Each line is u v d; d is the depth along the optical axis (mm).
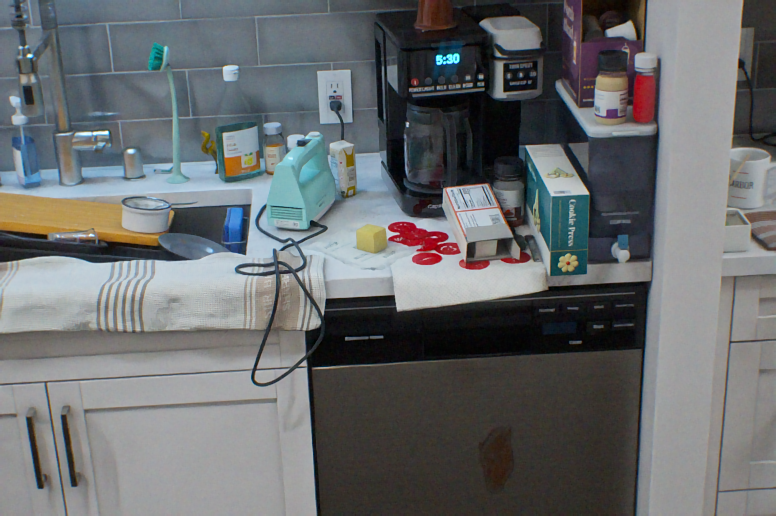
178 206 2582
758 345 2260
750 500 2392
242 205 2591
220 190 2574
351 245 2269
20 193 2588
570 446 2323
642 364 2282
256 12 2600
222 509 2336
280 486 2324
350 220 2386
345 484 2326
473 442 2307
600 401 2289
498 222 2197
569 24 2212
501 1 2622
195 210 2588
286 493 2324
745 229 2167
